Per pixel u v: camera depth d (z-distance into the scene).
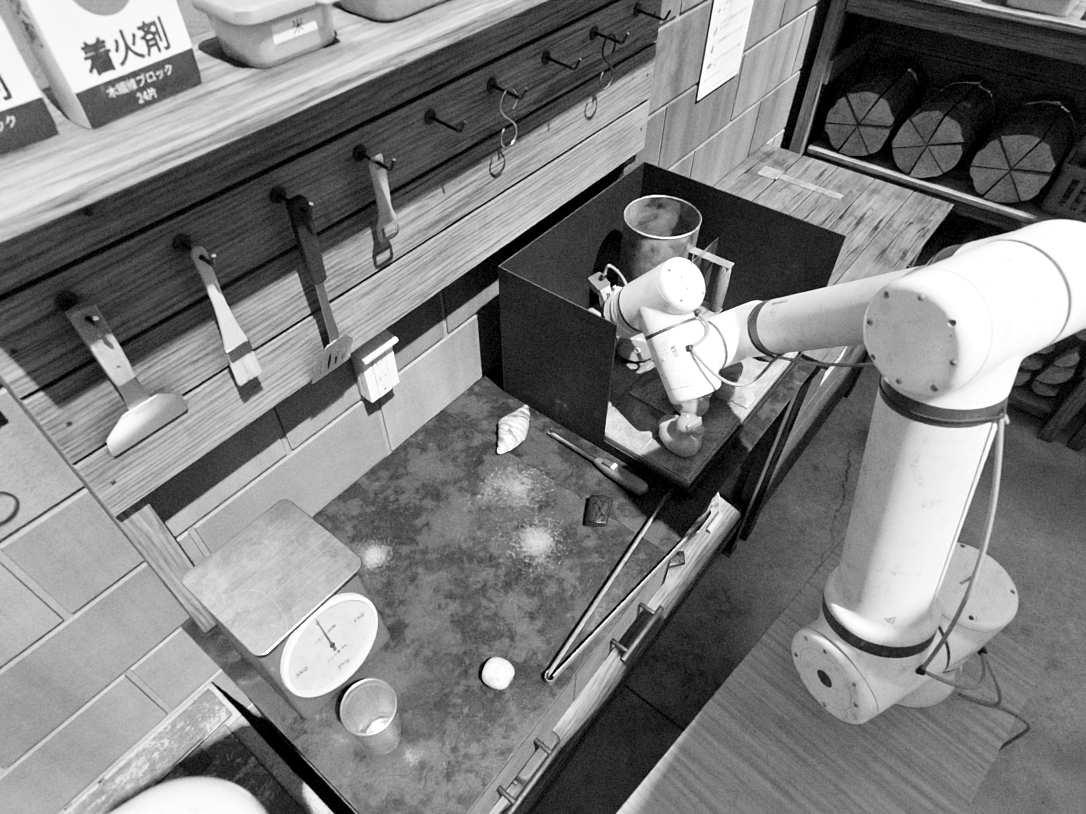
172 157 0.620
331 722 1.106
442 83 1.023
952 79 2.398
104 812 1.202
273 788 1.223
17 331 0.718
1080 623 2.064
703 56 1.743
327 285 1.017
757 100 2.144
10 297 0.699
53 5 0.568
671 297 1.229
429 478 1.422
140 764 1.251
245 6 0.668
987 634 1.097
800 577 2.164
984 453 0.826
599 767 1.806
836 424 2.578
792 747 1.231
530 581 1.267
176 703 1.326
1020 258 0.739
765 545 2.239
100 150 0.608
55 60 0.587
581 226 1.502
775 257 1.517
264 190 0.862
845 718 1.102
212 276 0.821
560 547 1.314
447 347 1.468
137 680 1.220
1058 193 2.109
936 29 2.015
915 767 1.210
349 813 1.739
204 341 0.898
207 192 0.806
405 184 1.052
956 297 0.701
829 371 1.903
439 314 1.391
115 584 1.080
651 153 1.770
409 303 1.181
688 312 1.265
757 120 2.222
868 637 1.012
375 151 0.970
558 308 1.289
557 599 1.243
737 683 1.305
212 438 0.985
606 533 1.334
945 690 1.251
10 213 0.545
